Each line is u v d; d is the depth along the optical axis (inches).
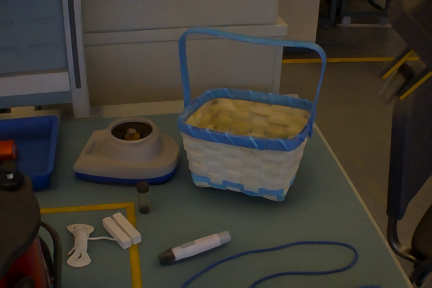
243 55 44.04
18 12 34.55
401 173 42.35
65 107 43.79
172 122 38.64
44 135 36.44
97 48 41.48
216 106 34.15
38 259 19.98
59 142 36.09
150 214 30.18
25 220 19.05
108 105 40.77
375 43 134.82
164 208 30.66
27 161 33.82
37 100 38.46
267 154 28.52
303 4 119.10
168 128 37.94
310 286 25.86
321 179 33.35
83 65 36.85
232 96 33.78
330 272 26.55
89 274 26.11
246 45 43.59
